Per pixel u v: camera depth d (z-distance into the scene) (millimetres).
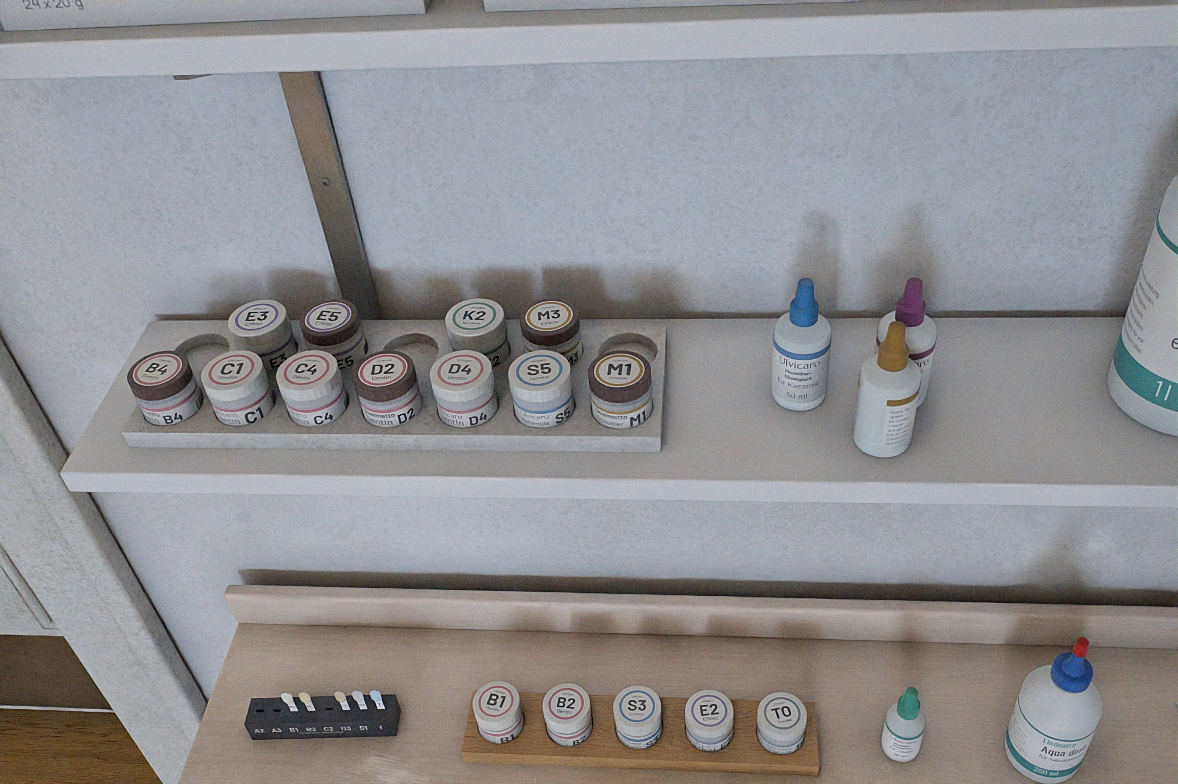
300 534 1042
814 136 717
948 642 1015
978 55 671
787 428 725
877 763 934
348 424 738
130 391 801
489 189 765
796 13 493
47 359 913
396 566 1063
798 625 1013
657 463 711
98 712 2026
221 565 1085
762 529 982
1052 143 706
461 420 725
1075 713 851
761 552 1004
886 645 1018
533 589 1070
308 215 793
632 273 804
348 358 777
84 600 1116
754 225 767
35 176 789
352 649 1057
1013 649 1005
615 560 1029
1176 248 626
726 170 739
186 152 765
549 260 802
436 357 782
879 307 806
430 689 1018
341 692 960
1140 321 672
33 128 762
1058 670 847
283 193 782
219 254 823
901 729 904
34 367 920
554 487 712
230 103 736
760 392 752
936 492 686
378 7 520
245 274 834
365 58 520
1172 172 713
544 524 1002
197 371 790
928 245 766
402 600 1040
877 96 695
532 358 724
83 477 745
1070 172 719
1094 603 1013
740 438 722
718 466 705
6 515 1032
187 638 1178
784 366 714
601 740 951
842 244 772
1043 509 935
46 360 914
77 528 1019
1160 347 663
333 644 1063
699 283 805
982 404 729
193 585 1112
